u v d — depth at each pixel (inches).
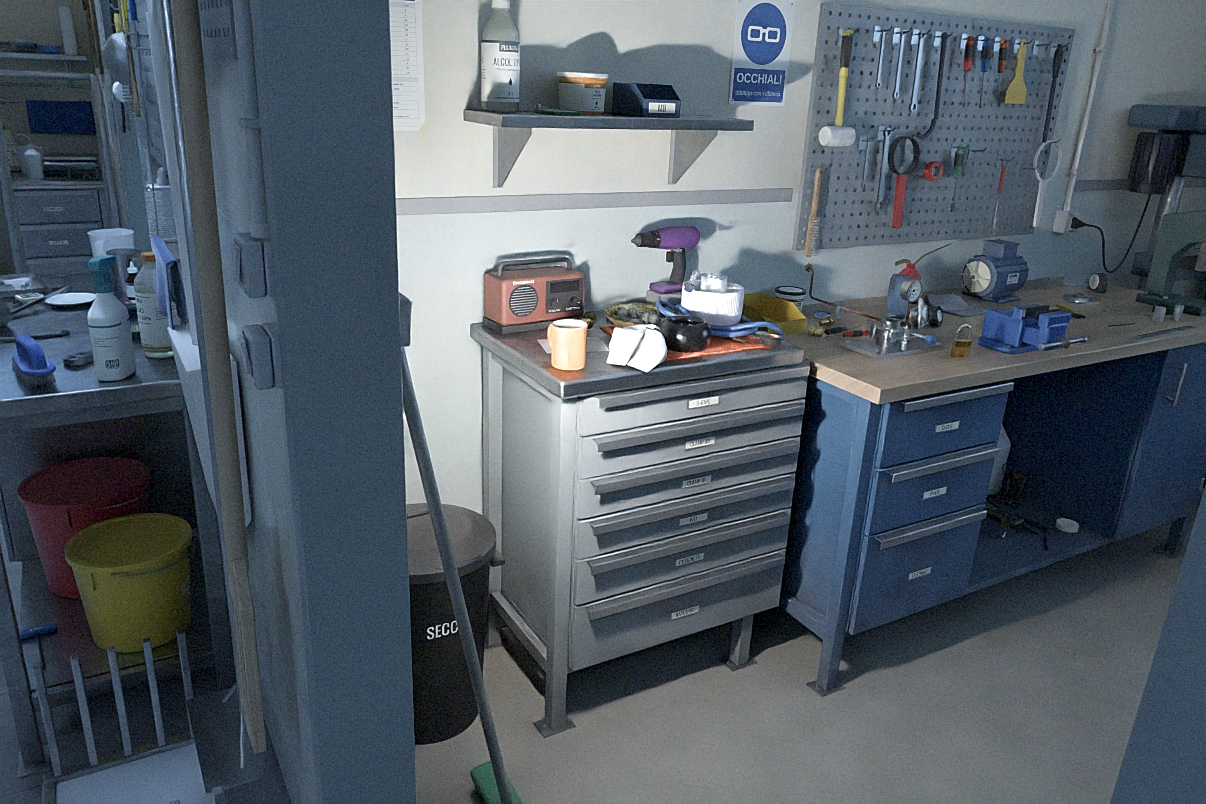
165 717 89.02
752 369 85.17
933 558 98.08
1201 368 114.70
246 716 62.67
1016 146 123.19
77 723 87.67
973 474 96.83
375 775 58.52
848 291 116.82
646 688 96.62
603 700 94.45
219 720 72.81
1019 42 116.93
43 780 76.58
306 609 52.58
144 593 85.02
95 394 73.86
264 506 65.02
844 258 114.58
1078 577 123.09
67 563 93.03
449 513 87.53
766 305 105.65
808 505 98.14
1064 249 137.24
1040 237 133.35
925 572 98.12
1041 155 126.44
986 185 122.65
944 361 92.64
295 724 66.48
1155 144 130.08
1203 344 112.99
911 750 89.45
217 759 68.78
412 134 82.23
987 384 92.36
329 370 48.35
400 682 57.17
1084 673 102.68
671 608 91.32
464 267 88.93
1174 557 129.32
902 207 113.12
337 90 44.07
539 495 88.28
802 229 108.55
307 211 45.17
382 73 44.87
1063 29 120.46
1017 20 116.58
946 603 115.33
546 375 77.10
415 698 84.70
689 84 95.14
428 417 92.19
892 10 104.79
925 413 89.33
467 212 87.03
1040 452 125.93
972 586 106.07
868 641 106.66
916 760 88.15
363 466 51.14
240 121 45.77
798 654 103.60
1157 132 139.68
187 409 78.85
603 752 87.22
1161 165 130.42
